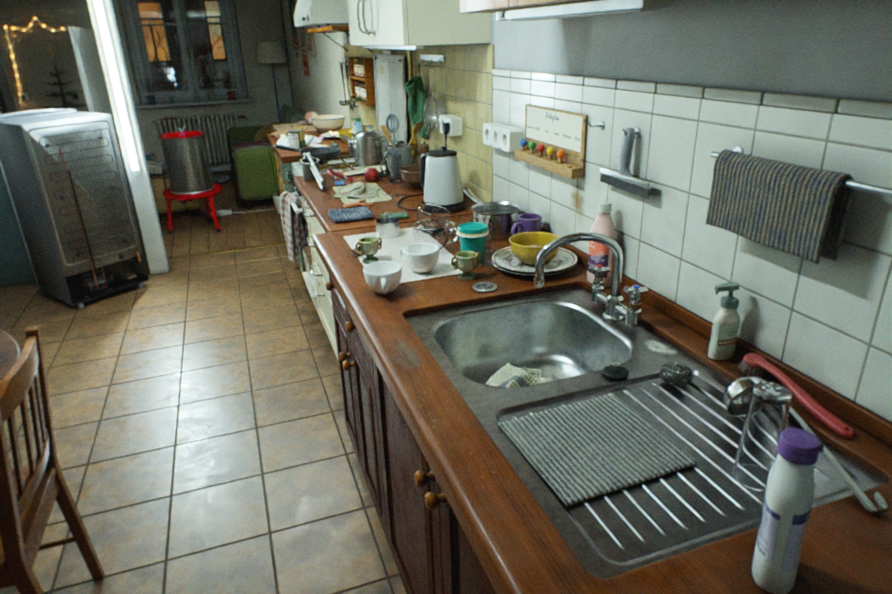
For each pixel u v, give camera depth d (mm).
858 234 984
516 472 975
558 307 1594
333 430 2643
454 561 1159
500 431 1077
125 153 4165
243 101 7813
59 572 1970
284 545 2047
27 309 3975
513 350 1620
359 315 1519
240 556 2009
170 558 2011
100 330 3647
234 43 7801
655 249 1474
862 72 946
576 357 1591
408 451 1393
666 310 1460
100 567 1933
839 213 979
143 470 2432
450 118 2515
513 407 1148
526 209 2092
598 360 1499
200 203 6112
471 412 1108
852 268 1003
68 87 7235
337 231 2180
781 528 696
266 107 8041
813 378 1108
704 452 1015
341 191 2698
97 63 5510
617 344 1419
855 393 1034
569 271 1746
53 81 7165
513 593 752
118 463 2478
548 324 1617
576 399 1178
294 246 3586
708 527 860
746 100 1147
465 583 1103
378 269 1671
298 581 1909
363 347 1759
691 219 1341
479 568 1004
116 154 3931
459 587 1176
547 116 1840
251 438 2607
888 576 753
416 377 1228
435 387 1190
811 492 682
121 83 4013
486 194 2404
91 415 2806
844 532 820
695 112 1279
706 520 872
